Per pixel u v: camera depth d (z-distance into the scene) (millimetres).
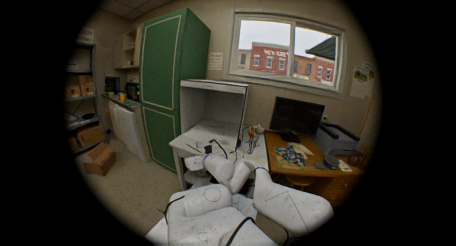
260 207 153
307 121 841
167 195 802
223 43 1096
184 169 1019
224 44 1095
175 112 844
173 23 693
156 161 1166
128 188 714
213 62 1173
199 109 1134
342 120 830
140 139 1051
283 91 1016
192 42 822
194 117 1049
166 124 923
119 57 1327
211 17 1060
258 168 257
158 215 569
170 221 106
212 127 1070
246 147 787
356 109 741
